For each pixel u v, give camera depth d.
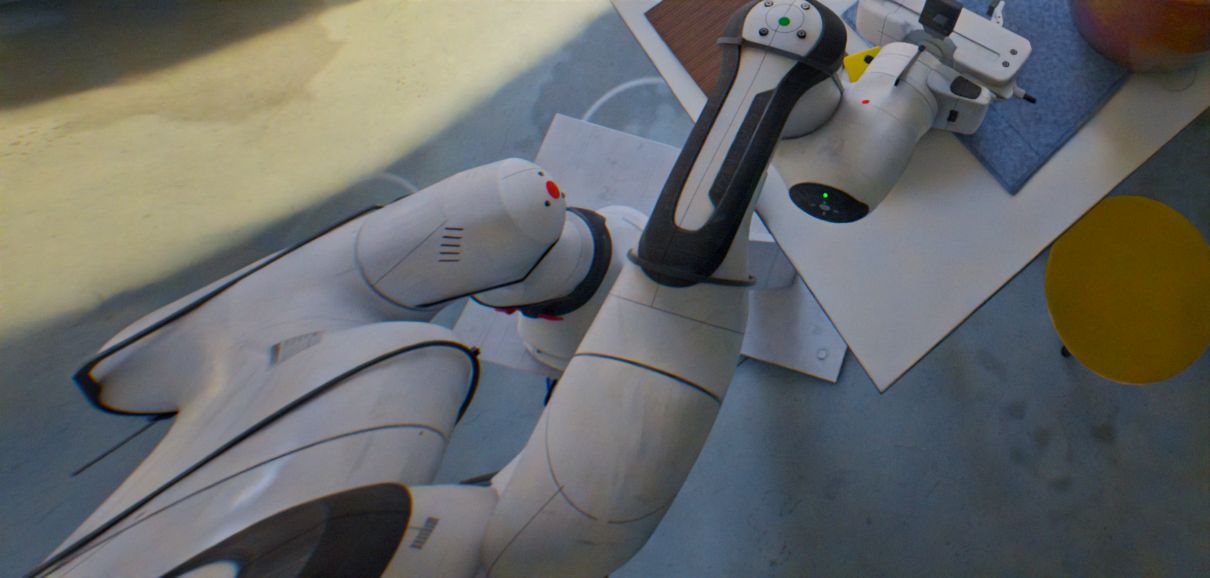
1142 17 0.897
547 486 0.419
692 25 1.123
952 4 0.690
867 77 0.675
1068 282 1.282
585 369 0.459
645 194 1.005
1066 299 1.273
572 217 0.839
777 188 1.049
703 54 1.108
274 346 0.552
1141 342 1.251
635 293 0.481
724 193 0.504
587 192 1.005
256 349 0.554
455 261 0.620
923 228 1.032
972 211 1.039
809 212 0.628
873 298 1.002
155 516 0.483
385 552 0.402
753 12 0.579
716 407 0.495
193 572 0.397
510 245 0.637
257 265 0.621
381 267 0.608
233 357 0.555
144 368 0.592
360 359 0.536
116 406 0.600
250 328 0.572
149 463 0.516
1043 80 1.098
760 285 1.471
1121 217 1.318
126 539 0.479
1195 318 1.265
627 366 0.458
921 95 0.671
